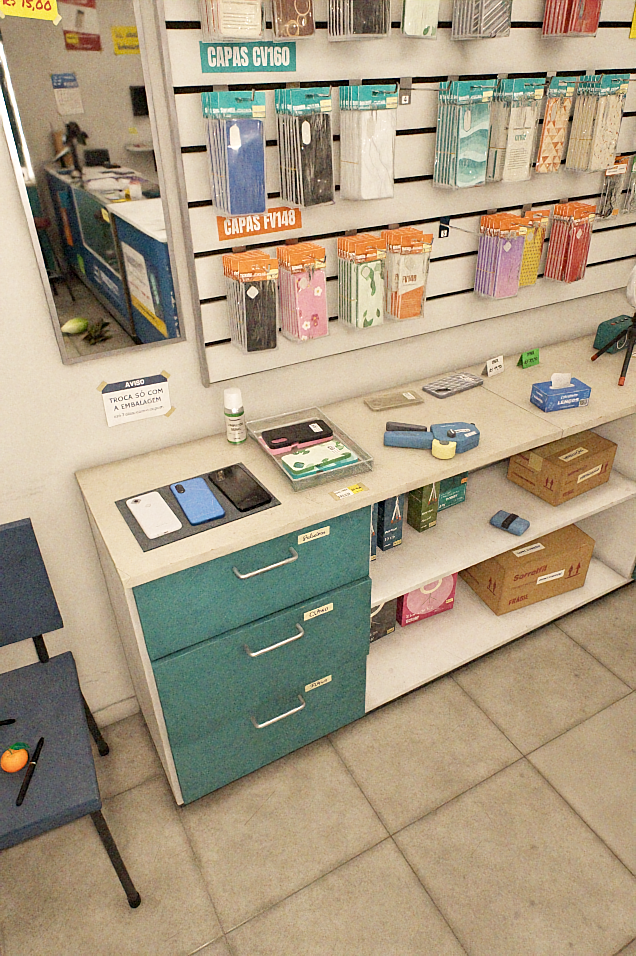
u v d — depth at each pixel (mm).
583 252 1787
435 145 1509
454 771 1755
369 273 1477
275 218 1405
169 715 1390
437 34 1386
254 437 1594
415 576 1730
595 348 2017
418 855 1571
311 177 1304
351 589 1485
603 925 1435
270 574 1351
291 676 1531
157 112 1216
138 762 1801
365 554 1469
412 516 1894
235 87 1254
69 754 1313
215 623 1342
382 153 1350
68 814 1220
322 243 1488
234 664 1413
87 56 1109
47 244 1216
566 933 1423
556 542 2106
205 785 1591
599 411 1666
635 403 1699
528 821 1635
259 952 1407
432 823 1636
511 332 1953
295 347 1586
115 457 1513
